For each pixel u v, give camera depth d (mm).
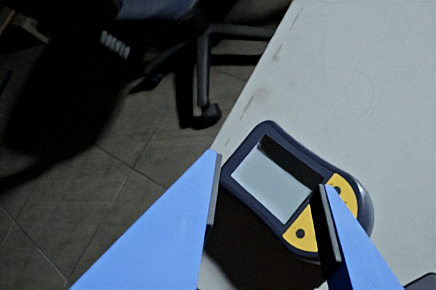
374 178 258
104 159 1504
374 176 259
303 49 323
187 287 76
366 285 92
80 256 1382
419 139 253
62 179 1580
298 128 298
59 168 1614
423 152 249
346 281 94
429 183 241
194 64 1459
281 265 267
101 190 1451
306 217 249
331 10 323
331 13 322
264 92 326
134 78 1594
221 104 1326
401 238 238
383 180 255
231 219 298
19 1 802
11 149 1842
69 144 1640
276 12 1357
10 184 1745
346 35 308
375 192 255
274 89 322
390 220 244
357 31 305
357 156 269
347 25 311
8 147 1862
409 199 243
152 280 75
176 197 98
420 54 273
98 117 1613
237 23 1428
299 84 312
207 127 1319
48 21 871
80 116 1673
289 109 308
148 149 1413
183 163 1312
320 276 252
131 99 1556
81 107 1693
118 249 79
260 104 323
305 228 246
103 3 796
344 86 293
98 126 1592
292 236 248
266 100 322
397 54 282
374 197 254
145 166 1389
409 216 240
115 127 1541
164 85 1494
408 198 244
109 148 1513
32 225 1569
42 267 1455
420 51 274
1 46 2301
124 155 1460
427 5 284
